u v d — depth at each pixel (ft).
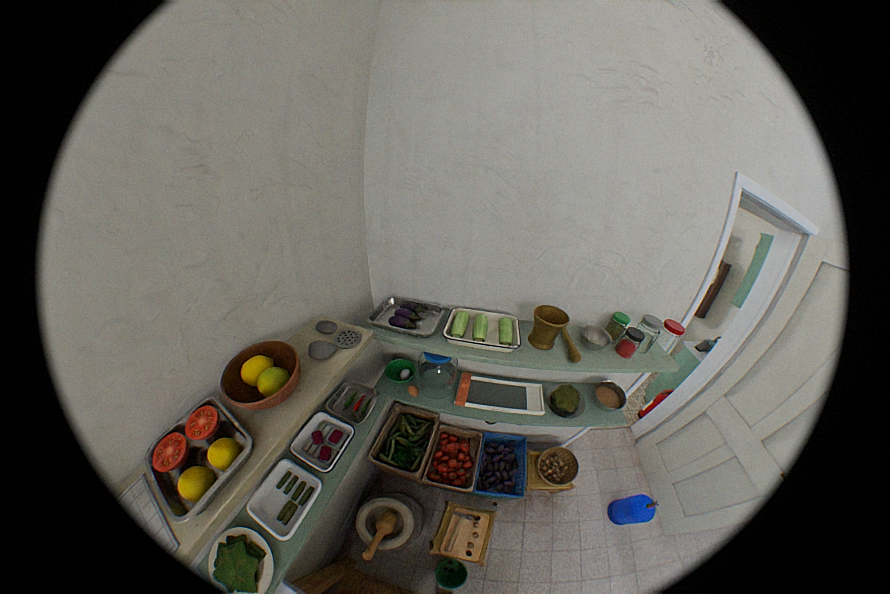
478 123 1.453
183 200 0.461
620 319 1.575
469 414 2.032
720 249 1.019
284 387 0.701
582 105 1.102
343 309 2.012
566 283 1.856
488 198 1.740
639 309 1.690
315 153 1.232
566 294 1.901
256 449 0.474
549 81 1.081
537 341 1.690
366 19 0.875
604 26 0.564
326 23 0.617
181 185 0.429
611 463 2.613
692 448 1.291
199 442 0.351
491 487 2.397
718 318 3.053
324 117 1.157
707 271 1.194
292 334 1.334
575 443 3.499
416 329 1.950
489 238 1.895
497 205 1.745
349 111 1.382
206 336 0.646
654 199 1.225
